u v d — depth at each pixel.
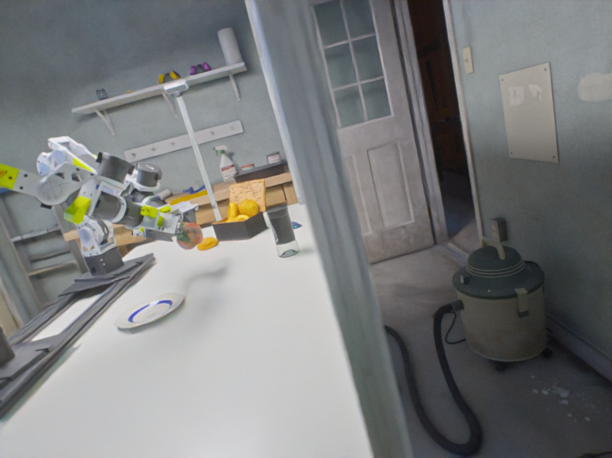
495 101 1.629
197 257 1.301
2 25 2.613
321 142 0.271
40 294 3.013
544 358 1.545
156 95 2.774
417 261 2.775
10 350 0.741
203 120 2.833
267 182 2.356
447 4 1.778
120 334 0.839
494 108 1.651
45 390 0.684
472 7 1.612
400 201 2.847
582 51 1.118
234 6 2.663
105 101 2.559
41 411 0.620
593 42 1.073
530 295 1.413
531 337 1.464
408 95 2.714
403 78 2.684
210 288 0.973
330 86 2.621
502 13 1.430
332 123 0.269
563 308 1.539
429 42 4.830
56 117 2.773
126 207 0.832
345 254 0.292
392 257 2.968
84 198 0.775
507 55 1.467
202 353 0.667
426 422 1.356
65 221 2.920
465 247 2.792
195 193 2.634
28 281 2.944
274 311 0.752
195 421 0.500
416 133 2.780
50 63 2.686
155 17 2.653
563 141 1.293
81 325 0.897
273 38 0.253
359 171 2.766
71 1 2.601
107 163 0.788
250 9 0.963
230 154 2.903
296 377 0.534
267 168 2.386
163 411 0.538
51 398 0.651
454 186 4.567
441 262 2.655
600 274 1.285
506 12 1.406
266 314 0.748
